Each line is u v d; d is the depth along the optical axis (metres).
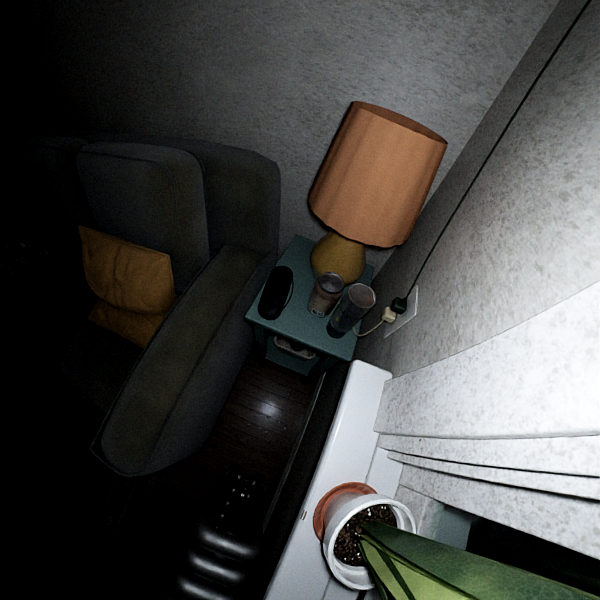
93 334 0.541
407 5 0.156
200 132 0.469
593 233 0.077
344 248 0.448
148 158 0.297
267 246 0.588
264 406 0.924
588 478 0.051
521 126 0.155
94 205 0.398
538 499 0.081
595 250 0.075
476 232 0.228
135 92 0.372
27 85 0.335
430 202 0.431
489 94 0.214
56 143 0.311
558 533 0.059
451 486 0.160
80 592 0.316
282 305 0.499
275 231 0.574
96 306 0.528
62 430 0.612
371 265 0.705
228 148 0.409
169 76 0.332
